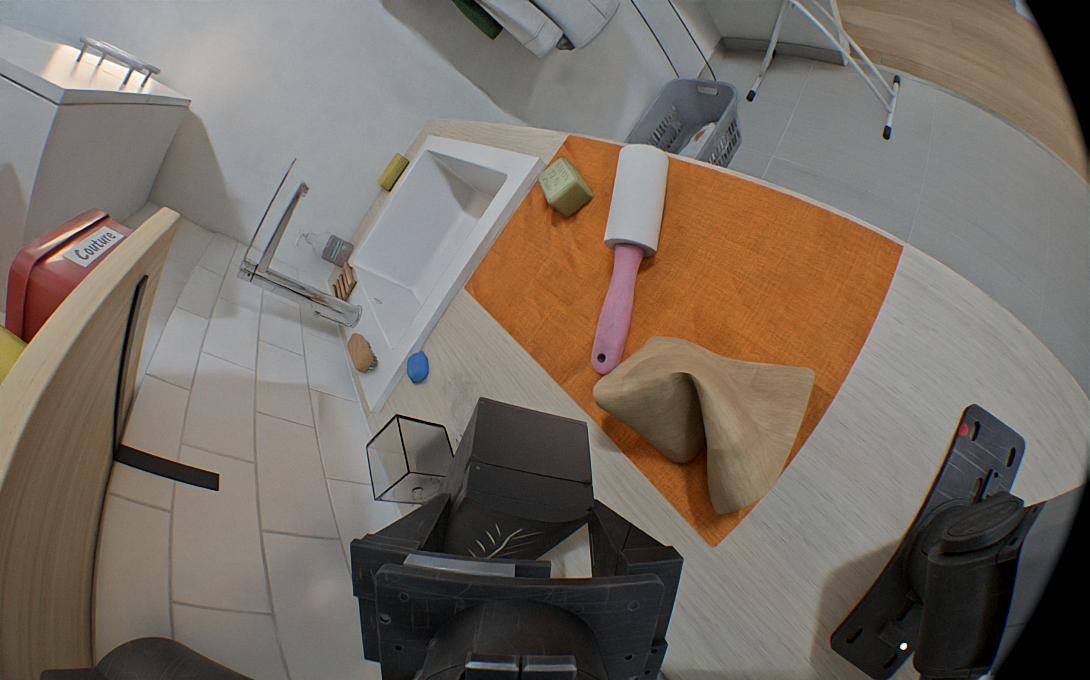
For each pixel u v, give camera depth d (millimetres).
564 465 209
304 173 931
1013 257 291
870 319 184
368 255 942
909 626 68
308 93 829
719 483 177
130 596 153
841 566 140
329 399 622
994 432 72
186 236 748
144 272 219
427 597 107
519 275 483
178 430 344
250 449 408
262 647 204
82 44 401
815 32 853
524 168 537
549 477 200
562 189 422
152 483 263
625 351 339
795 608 149
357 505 450
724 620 182
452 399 490
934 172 564
